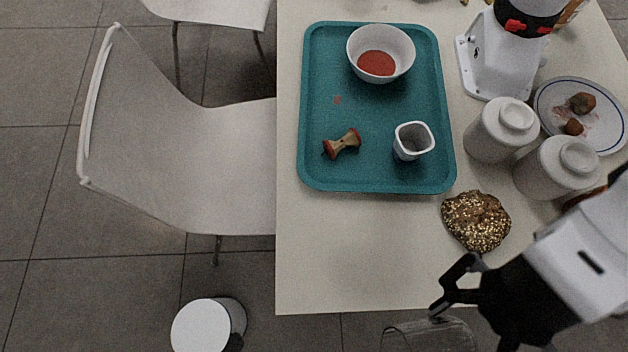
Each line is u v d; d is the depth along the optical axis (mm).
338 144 598
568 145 521
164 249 1265
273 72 1603
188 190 910
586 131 649
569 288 243
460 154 630
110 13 1732
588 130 650
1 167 1384
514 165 615
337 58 710
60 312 1173
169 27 1702
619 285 247
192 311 931
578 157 528
